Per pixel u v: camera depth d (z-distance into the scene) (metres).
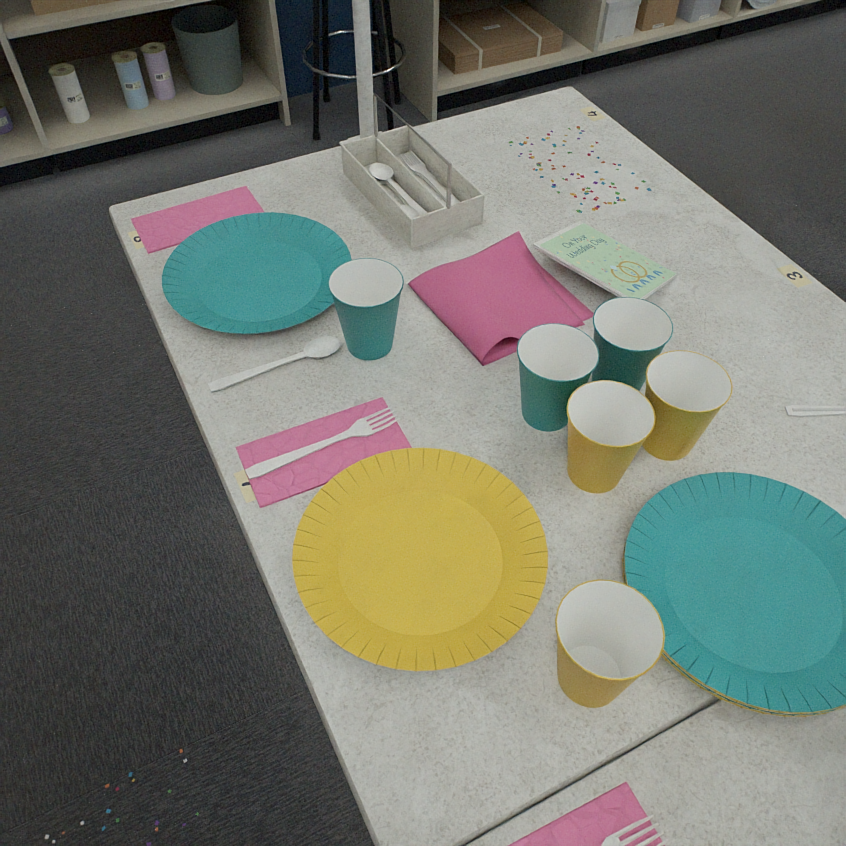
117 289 2.088
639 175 1.131
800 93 2.776
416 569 0.719
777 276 0.988
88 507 1.645
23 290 2.083
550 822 0.584
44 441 1.757
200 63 2.448
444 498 0.769
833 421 0.836
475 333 0.887
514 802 0.594
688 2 2.853
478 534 0.743
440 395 0.857
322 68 2.720
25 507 1.644
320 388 0.863
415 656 0.651
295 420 0.833
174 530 1.610
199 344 0.906
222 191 1.101
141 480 1.690
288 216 1.034
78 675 1.414
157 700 1.386
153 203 1.082
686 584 0.699
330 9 2.591
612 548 0.735
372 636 0.667
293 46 2.620
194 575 1.544
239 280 0.977
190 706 1.380
